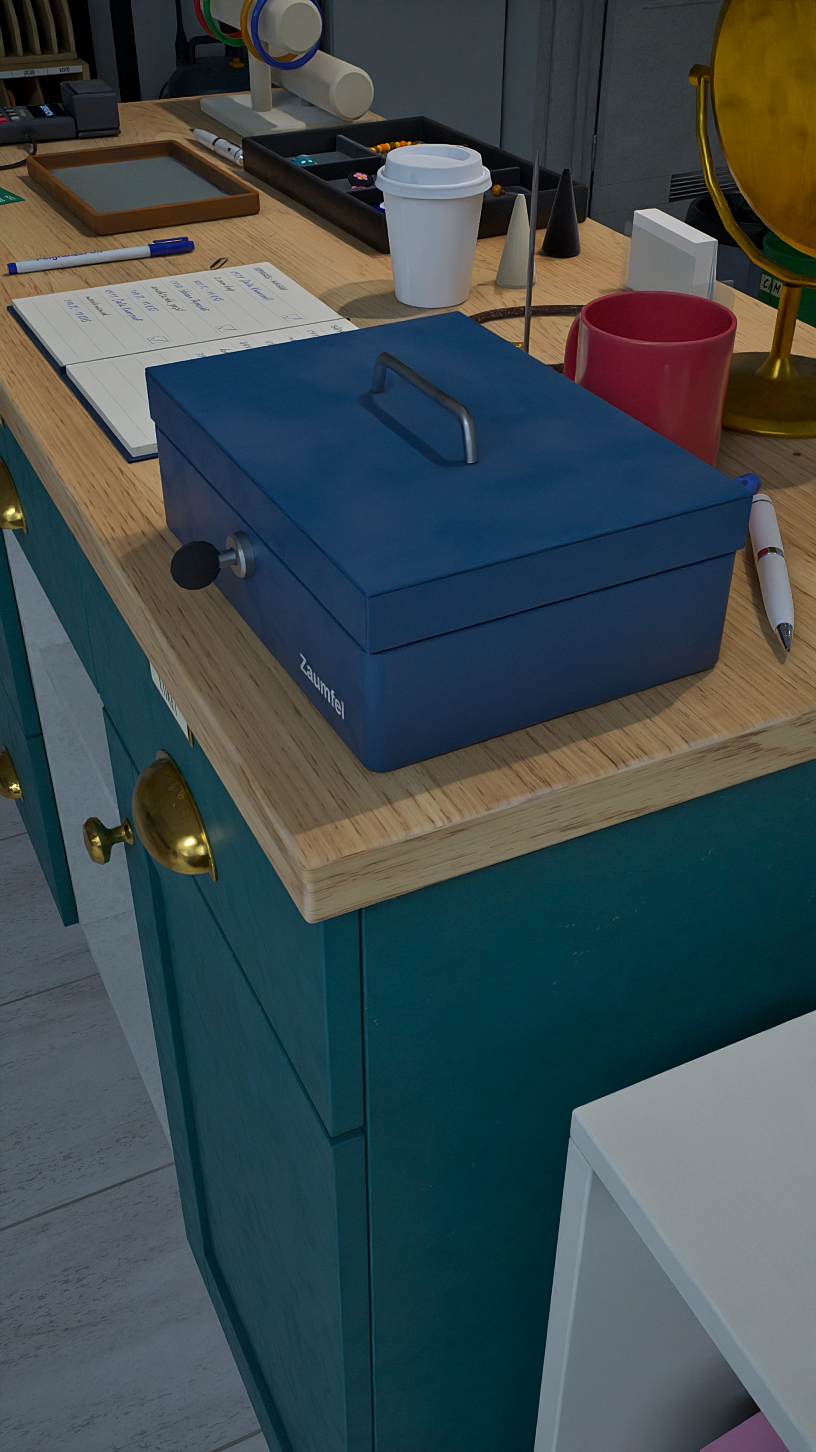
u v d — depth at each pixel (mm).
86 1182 1446
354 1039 602
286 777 551
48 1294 1343
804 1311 494
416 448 598
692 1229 520
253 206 1191
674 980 686
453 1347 794
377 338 707
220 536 639
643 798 572
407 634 516
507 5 3925
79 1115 1516
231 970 752
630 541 546
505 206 1134
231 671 614
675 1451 780
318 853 514
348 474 577
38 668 1404
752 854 656
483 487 567
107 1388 1267
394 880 532
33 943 1731
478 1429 868
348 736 558
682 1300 674
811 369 870
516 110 4023
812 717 593
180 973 969
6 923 1761
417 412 630
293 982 623
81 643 937
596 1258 610
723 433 823
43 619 1375
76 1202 1426
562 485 569
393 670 523
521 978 629
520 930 609
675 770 572
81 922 1618
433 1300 755
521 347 936
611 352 687
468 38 3897
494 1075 662
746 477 748
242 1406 1253
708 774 583
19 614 1378
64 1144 1485
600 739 572
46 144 1398
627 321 745
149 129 1452
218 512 632
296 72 1436
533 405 637
